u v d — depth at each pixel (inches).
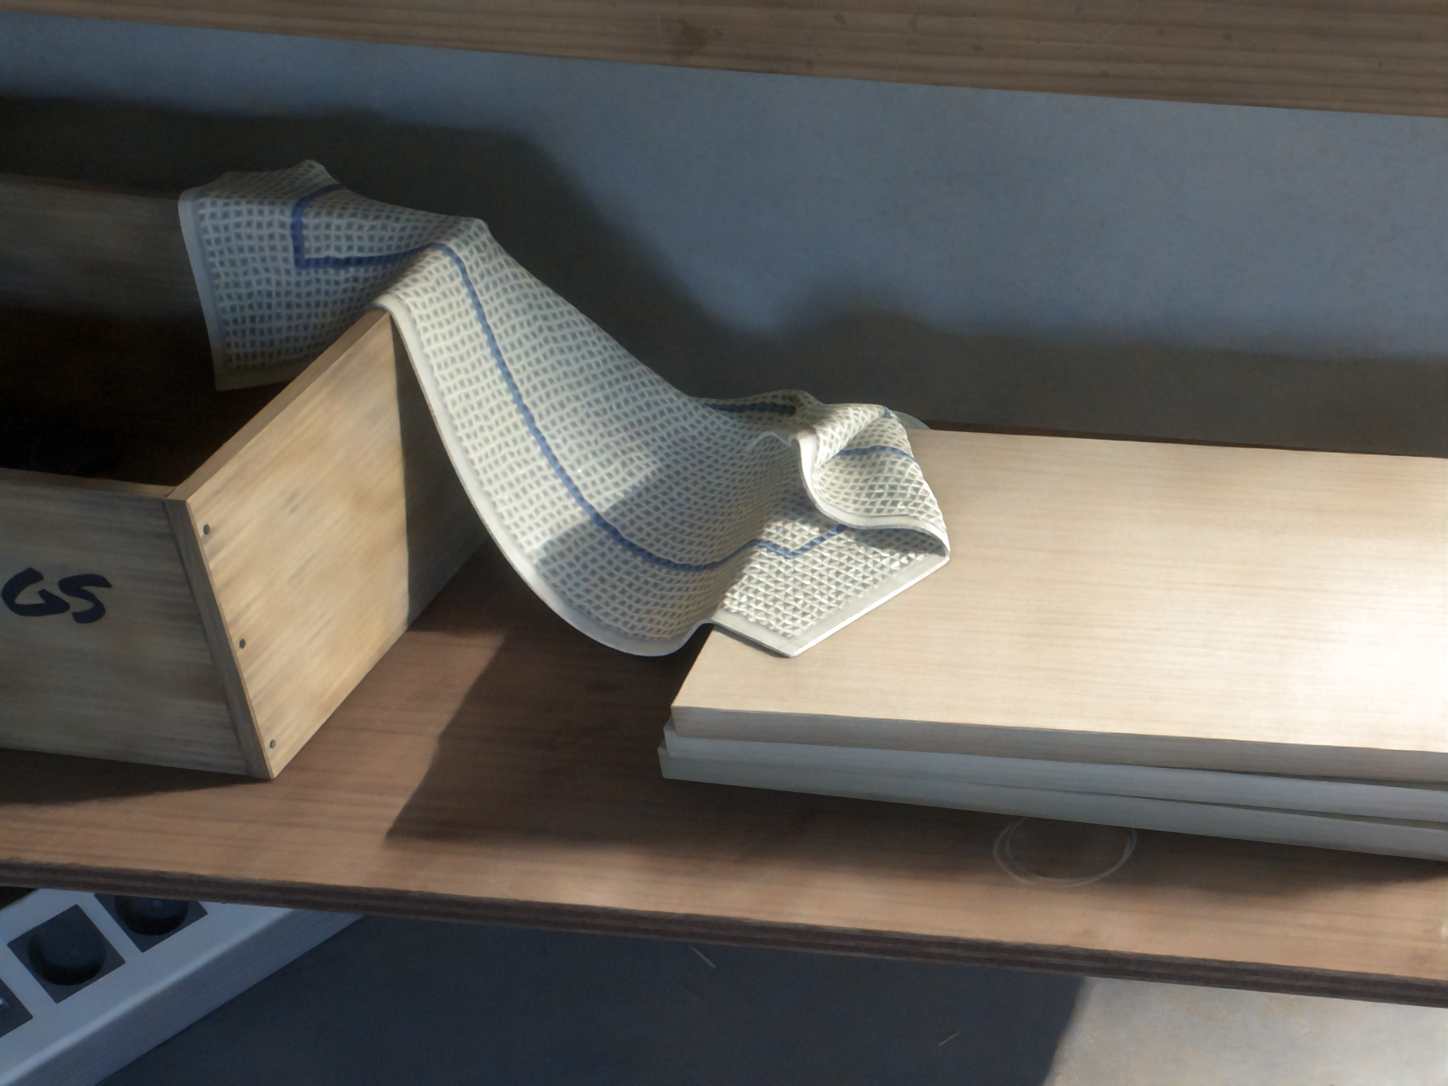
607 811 55.08
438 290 59.47
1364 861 53.79
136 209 62.43
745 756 54.91
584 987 68.13
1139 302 70.17
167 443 65.62
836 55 39.92
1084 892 53.03
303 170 63.85
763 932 52.54
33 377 65.68
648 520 62.29
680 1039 66.60
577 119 69.43
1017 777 54.29
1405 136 66.58
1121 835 54.44
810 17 39.64
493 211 71.28
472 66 69.01
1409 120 66.33
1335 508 59.99
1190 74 39.32
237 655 54.17
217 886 53.67
